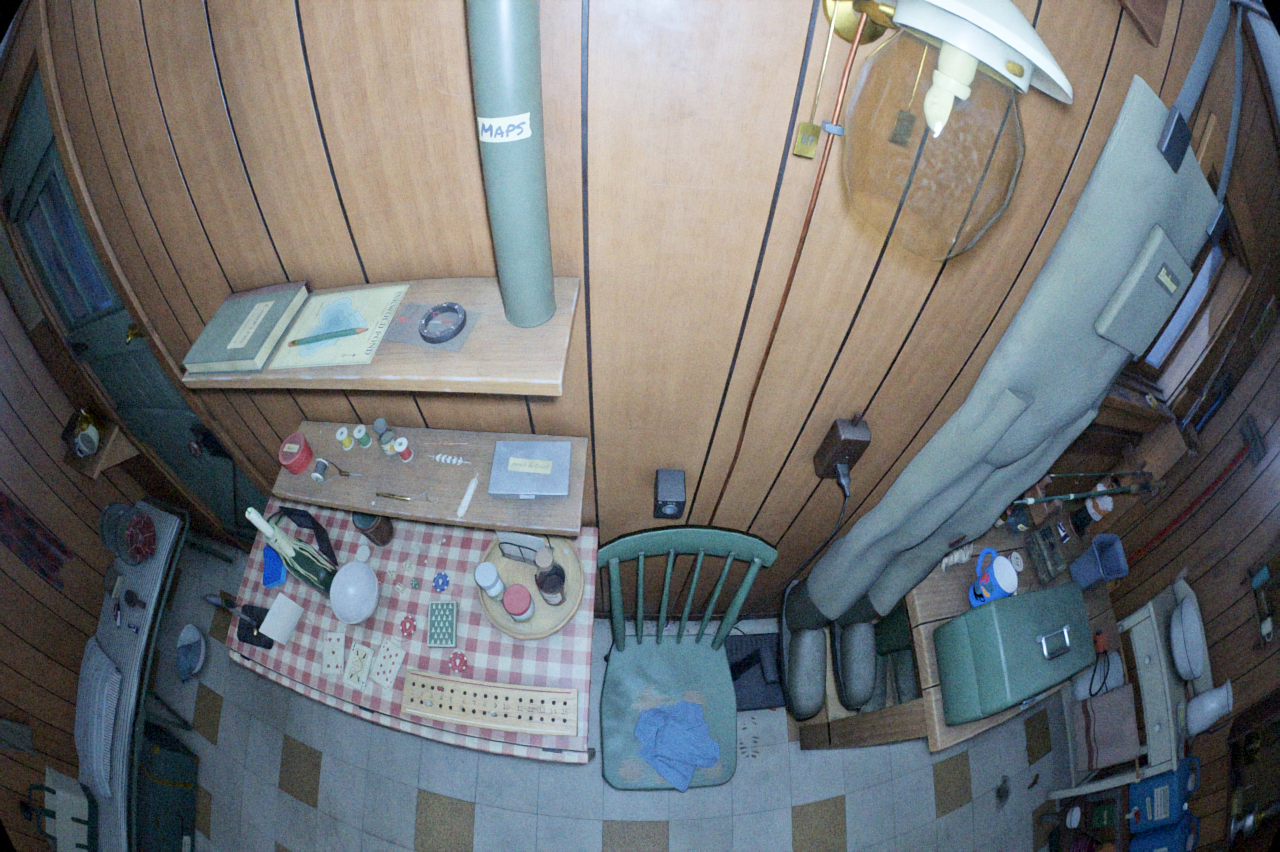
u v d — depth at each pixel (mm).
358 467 619
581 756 666
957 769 1117
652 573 1149
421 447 653
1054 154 271
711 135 345
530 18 214
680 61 294
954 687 601
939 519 480
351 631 715
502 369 378
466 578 821
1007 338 287
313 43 227
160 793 488
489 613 757
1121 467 746
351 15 220
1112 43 130
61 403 499
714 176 377
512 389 380
